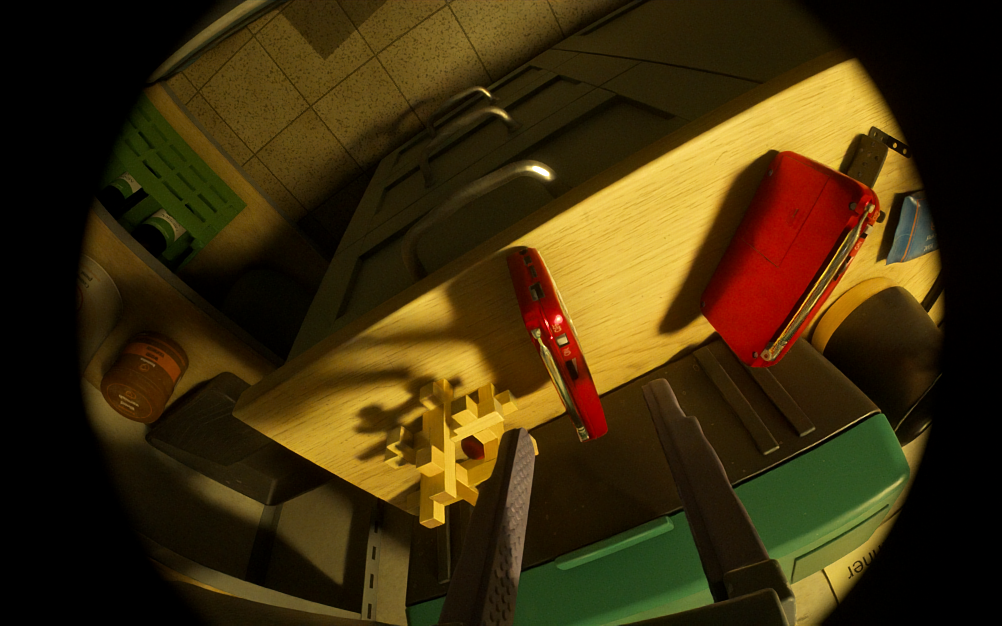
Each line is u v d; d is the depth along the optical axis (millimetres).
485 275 234
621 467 269
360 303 360
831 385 222
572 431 313
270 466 843
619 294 258
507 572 113
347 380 273
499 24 801
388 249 423
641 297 262
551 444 316
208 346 614
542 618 231
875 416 195
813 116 195
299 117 858
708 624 59
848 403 209
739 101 201
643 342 291
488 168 408
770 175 210
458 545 297
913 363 228
